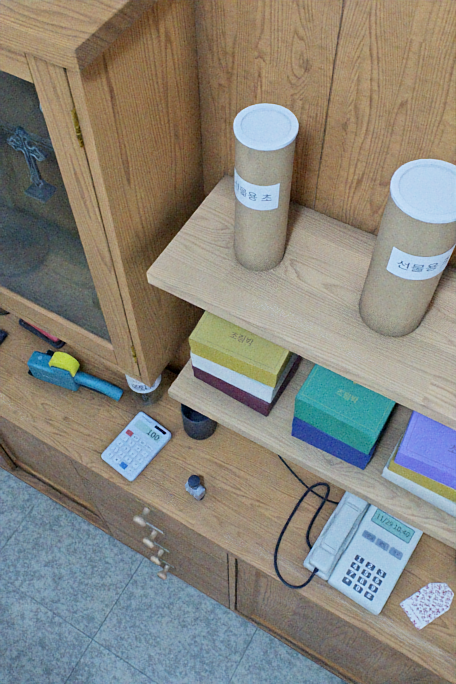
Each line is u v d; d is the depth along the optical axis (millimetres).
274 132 738
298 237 941
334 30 734
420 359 834
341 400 1039
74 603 2222
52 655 2139
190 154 970
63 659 2132
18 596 2236
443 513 1084
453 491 1016
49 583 2257
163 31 770
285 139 729
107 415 1615
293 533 1459
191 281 903
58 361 1551
